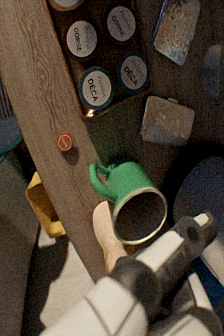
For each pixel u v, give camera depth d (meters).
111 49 0.200
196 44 0.223
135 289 0.063
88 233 0.313
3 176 0.787
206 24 0.213
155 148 0.276
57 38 0.172
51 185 0.258
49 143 0.233
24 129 0.217
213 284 0.469
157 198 0.227
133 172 0.218
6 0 0.149
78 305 0.059
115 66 0.210
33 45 0.180
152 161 0.284
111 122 0.243
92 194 0.281
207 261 0.214
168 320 0.059
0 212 0.680
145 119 0.242
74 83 0.205
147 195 0.260
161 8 0.194
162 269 0.075
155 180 0.301
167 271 0.075
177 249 0.084
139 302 0.061
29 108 0.208
